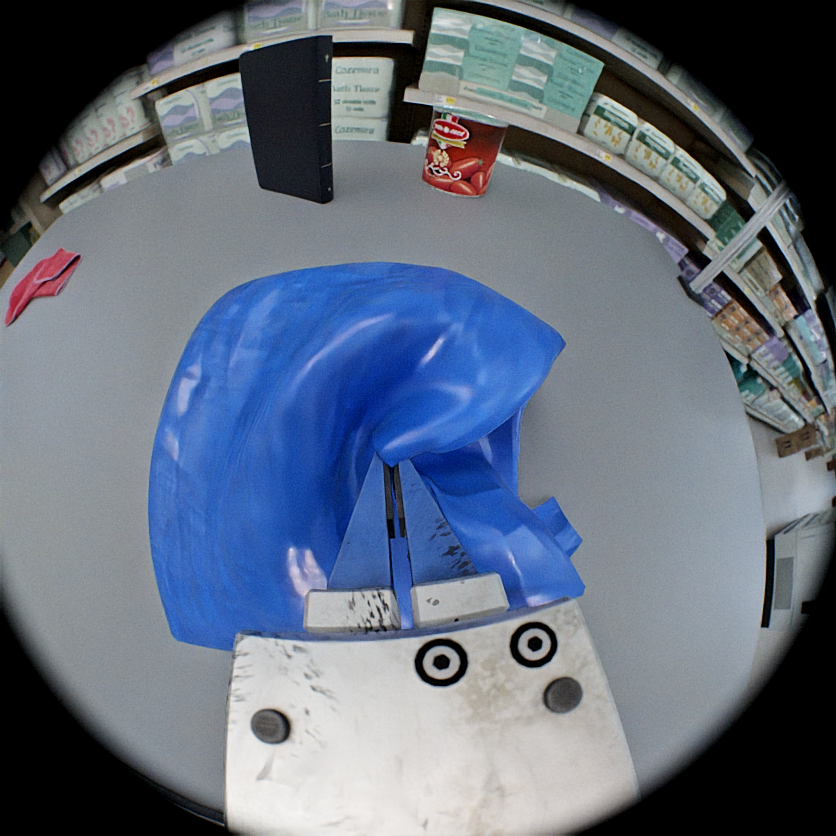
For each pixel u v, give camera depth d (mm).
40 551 99
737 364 1138
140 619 112
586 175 817
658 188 492
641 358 251
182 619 111
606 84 390
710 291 769
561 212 360
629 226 422
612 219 411
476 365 106
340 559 71
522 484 184
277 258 237
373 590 62
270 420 89
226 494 102
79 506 129
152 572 129
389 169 339
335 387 95
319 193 266
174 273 222
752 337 859
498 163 419
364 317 94
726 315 837
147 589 123
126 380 174
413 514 84
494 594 59
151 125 384
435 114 226
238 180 308
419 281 112
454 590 61
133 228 257
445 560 70
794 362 833
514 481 164
